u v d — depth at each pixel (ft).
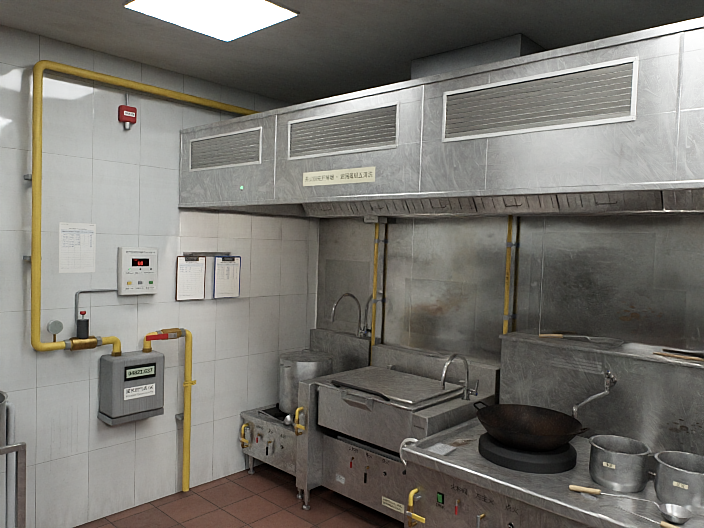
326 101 9.276
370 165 8.671
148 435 12.313
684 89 5.765
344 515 12.091
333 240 15.308
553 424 9.484
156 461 12.488
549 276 11.197
